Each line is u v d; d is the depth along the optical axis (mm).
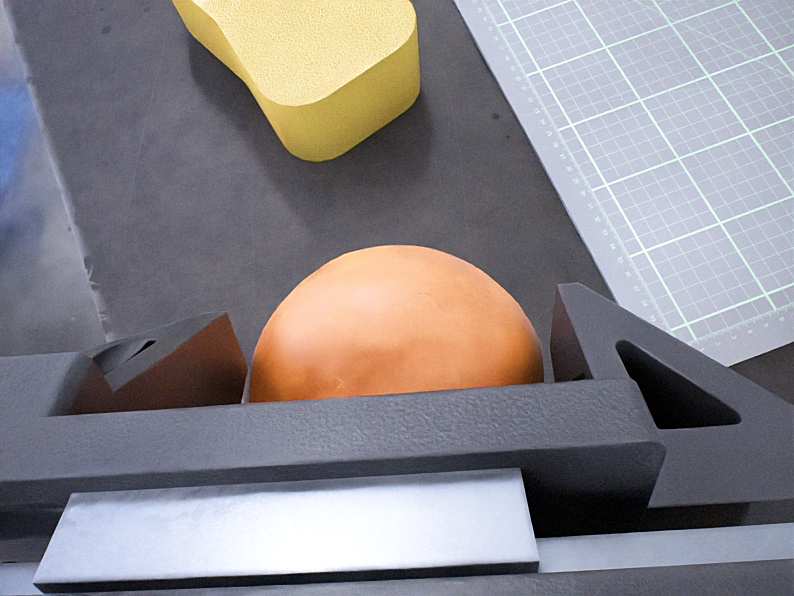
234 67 426
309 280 109
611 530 56
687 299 336
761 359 323
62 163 427
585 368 89
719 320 330
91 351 87
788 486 68
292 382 97
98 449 52
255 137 415
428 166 391
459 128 398
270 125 417
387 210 383
